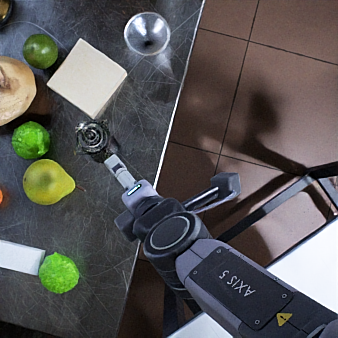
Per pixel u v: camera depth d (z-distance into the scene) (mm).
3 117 812
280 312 360
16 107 818
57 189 824
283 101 1859
